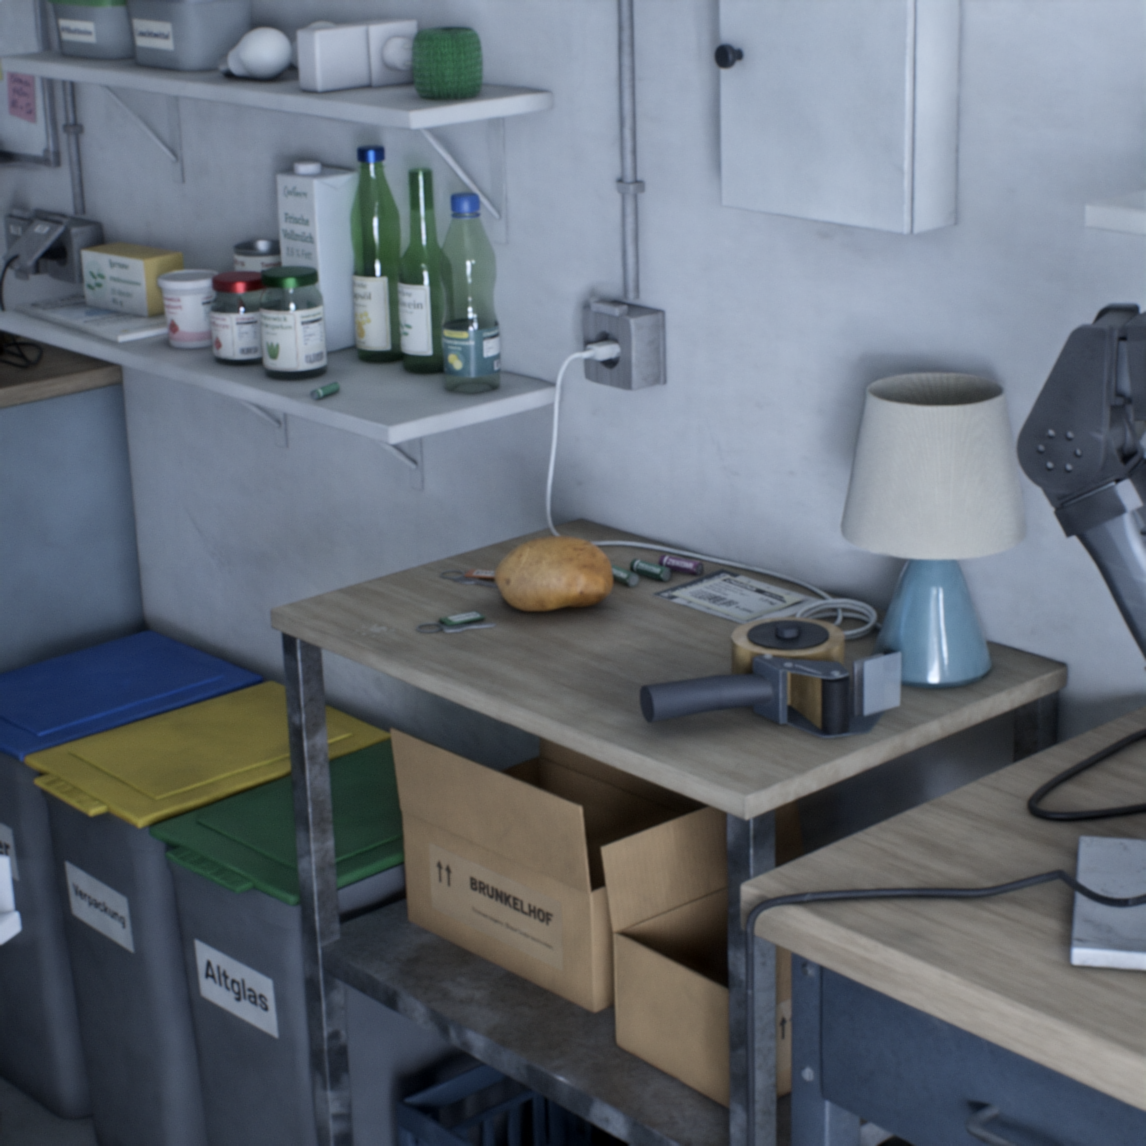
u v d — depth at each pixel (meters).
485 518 2.950
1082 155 2.173
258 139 3.123
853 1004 1.843
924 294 2.348
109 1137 3.199
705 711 2.183
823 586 2.543
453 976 2.562
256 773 3.003
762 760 2.114
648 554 2.667
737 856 2.082
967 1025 1.736
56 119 3.487
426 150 2.870
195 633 3.530
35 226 3.457
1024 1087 1.729
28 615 3.494
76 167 3.448
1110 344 1.680
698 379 2.613
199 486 3.427
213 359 2.949
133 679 3.314
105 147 3.405
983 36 2.224
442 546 3.029
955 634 2.264
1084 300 2.208
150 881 2.936
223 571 3.432
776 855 2.505
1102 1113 1.679
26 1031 3.310
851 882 1.882
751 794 2.047
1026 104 2.206
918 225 2.258
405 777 2.617
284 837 2.812
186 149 3.253
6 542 3.444
